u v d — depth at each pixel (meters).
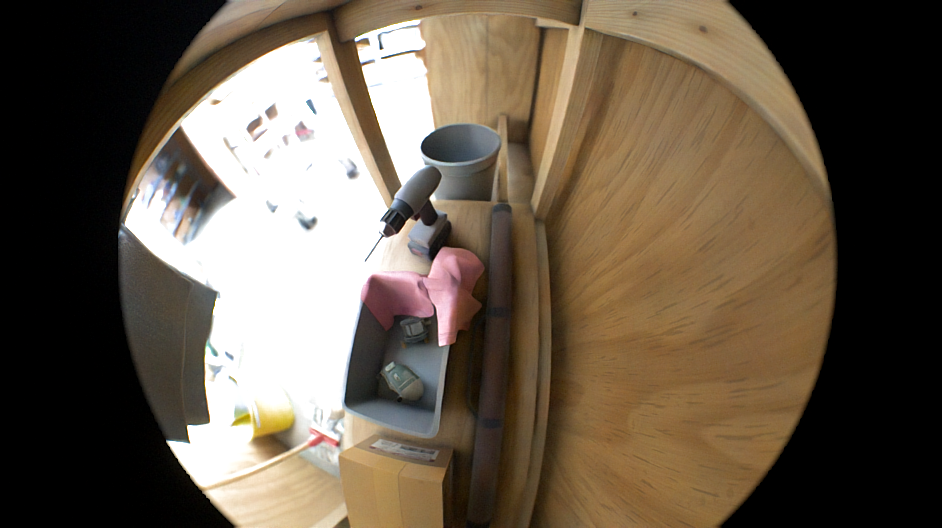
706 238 0.122
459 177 0.597
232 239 0.962
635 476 0.112
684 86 0.095
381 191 0.570
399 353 0.446
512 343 0.460
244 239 0.947
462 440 0.354
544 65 0.664
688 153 0.130
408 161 1.147
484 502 0.234
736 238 0.082
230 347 0.573
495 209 0.575
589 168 0.406
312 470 0.350
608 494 0.131
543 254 0.585
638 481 0.101
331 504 0.217
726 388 0.062
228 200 1.286
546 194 0.538
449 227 0.570
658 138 0.175
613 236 0.320
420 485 0.195
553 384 0.520
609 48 0.204
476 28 0.568
